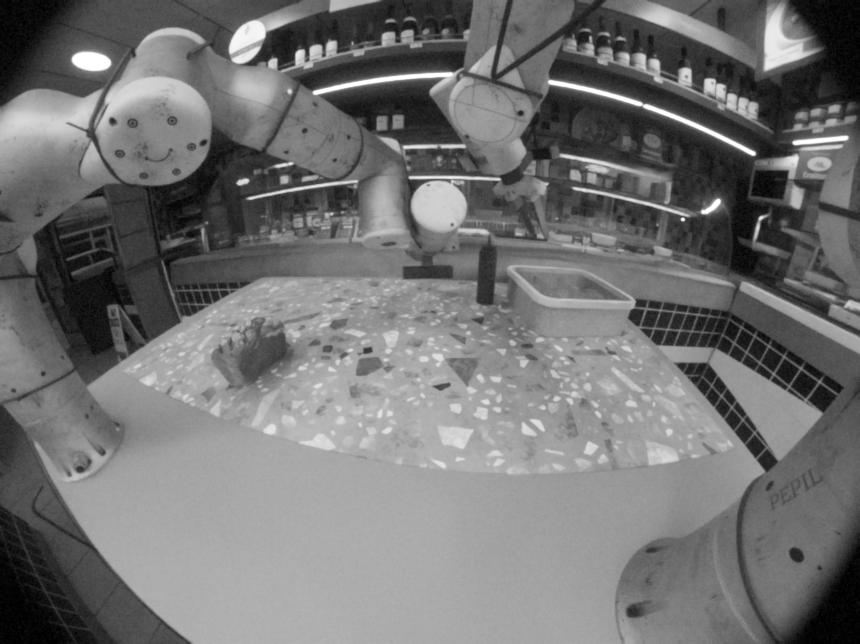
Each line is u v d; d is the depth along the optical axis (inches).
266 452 12.09
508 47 6.48
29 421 4.49
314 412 15.09
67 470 6.07
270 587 6.03
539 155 16.92
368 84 47.66
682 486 8.52
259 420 14.02
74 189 3.60
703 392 40.66
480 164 16.82
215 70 5.59
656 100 33.01
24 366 4.43
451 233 17.80
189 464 10.23
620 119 78.26
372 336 23.78
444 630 5.31
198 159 6.12
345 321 26.59
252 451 11.98
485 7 5.40
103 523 5.33
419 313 28.23
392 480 11.32
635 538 7.12
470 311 28.67
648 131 40.21
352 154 12.95
